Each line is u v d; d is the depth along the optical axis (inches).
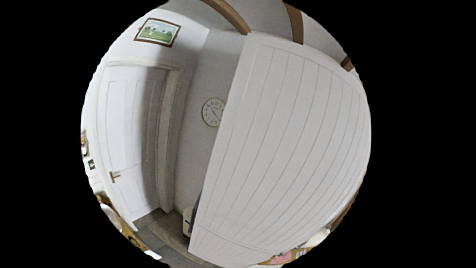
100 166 19.90
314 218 11.59
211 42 38.09
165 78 39.92
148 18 13.71
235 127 15.12
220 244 21.89
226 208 18.09
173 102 41.14
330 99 9.55
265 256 16.87
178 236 48.37
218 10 18.04
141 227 41.26
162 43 25.45
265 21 21.95
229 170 16.51
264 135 13.76
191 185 54.40
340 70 7.69
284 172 13.32
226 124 15.53
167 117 42.64
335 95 9.09
